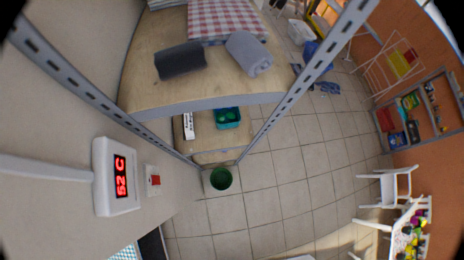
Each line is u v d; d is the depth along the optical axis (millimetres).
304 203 1543
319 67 185
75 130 138
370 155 1738
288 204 1533
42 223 62
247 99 270
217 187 1398
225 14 269
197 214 1463
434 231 643
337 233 1466
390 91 1581
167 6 309
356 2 69
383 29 1214
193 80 253
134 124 271
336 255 1393
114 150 194
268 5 2427
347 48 2252
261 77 262
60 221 88
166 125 595
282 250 1410
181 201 638
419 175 1156
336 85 1880
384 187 1195
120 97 239
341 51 2234
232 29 254
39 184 72
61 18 68
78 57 127
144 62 260
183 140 636
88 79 160
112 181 177
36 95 68
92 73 167
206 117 690
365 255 1377
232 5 282
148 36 281
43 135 83
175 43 275
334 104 1874
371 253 1380
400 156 1570
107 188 162
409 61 970
